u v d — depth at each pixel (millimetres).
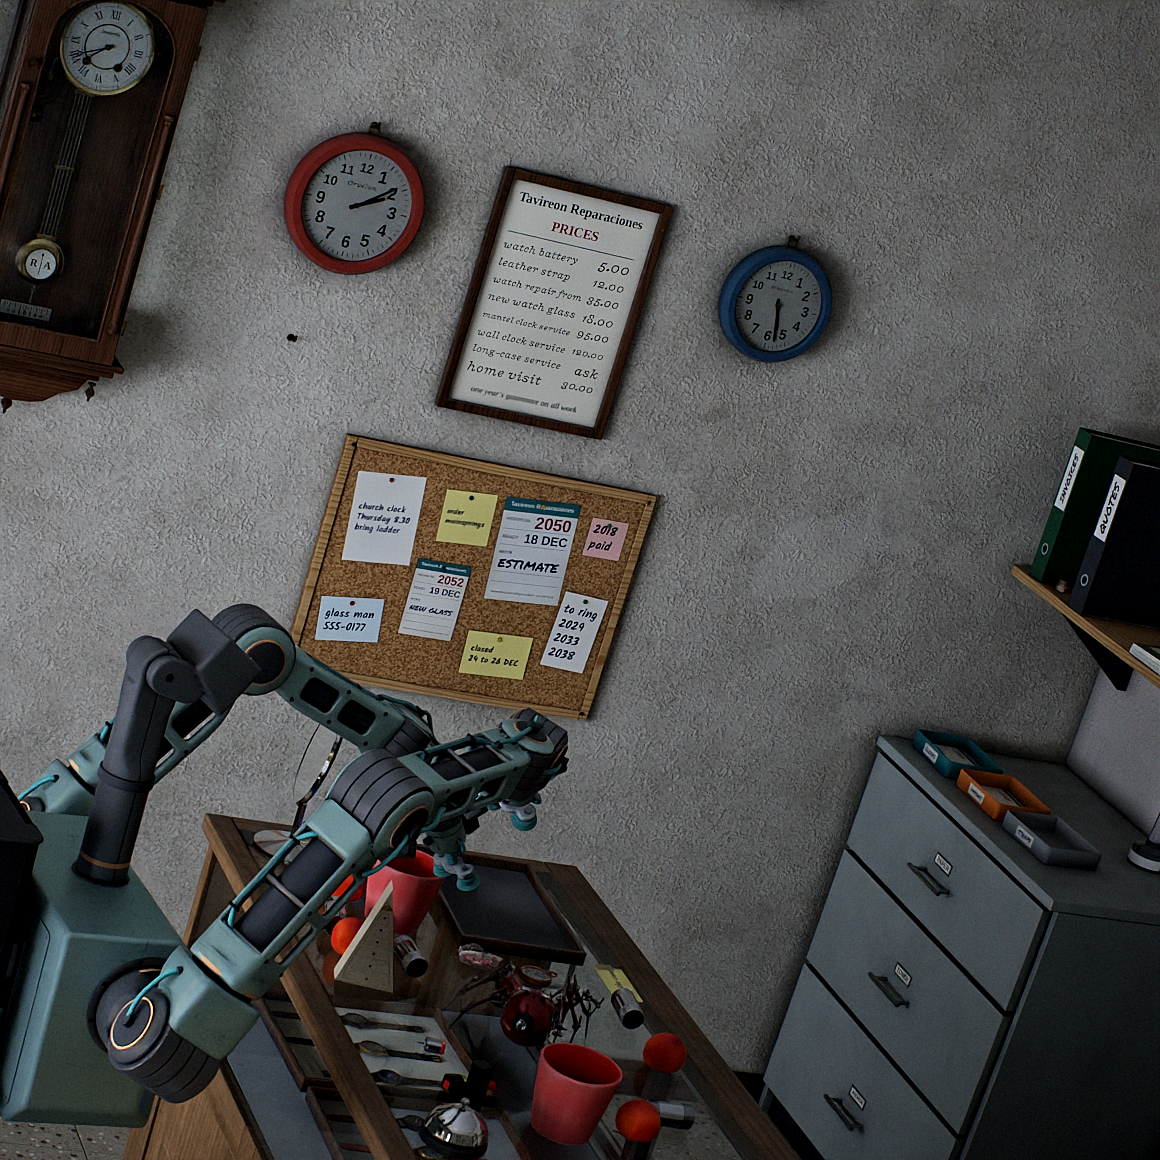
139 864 5480
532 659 5591
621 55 5239
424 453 5365
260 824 4339
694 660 5723
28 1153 5063
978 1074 5372
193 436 5223
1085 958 5327
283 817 5546
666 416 5520
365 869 3265
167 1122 4307
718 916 5951
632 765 5759
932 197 5545
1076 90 5567
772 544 5691
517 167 5249
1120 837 5730
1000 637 5943
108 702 5346
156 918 3341
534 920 4286
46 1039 3267
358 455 5328
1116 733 5961
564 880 4489
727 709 5787
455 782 3334
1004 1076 5361
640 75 5265
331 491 5339
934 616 5872
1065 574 5791
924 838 5689
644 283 5392
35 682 5284
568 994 3897
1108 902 5333
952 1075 5451
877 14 5376
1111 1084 5457
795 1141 6009
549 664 5604
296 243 5128
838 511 5714
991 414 5753
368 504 5367
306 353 5239
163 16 4793
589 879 5818
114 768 3349
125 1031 3203
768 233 5458
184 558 5298
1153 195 5704
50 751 5341
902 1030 5638
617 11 5208
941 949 5571
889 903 5764
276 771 5507
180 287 5119
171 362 5161
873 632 5837
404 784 3248
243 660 3352
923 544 5805
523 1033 3797
